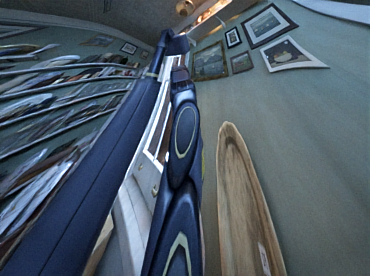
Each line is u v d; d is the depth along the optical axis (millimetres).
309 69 458
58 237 82
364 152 363
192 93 169
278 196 415
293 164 407
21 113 1768
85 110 1834
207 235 515
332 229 366
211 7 1987
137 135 103
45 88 1801
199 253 99
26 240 85
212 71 967
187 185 108
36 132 1764
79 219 84
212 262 492
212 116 656
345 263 356
